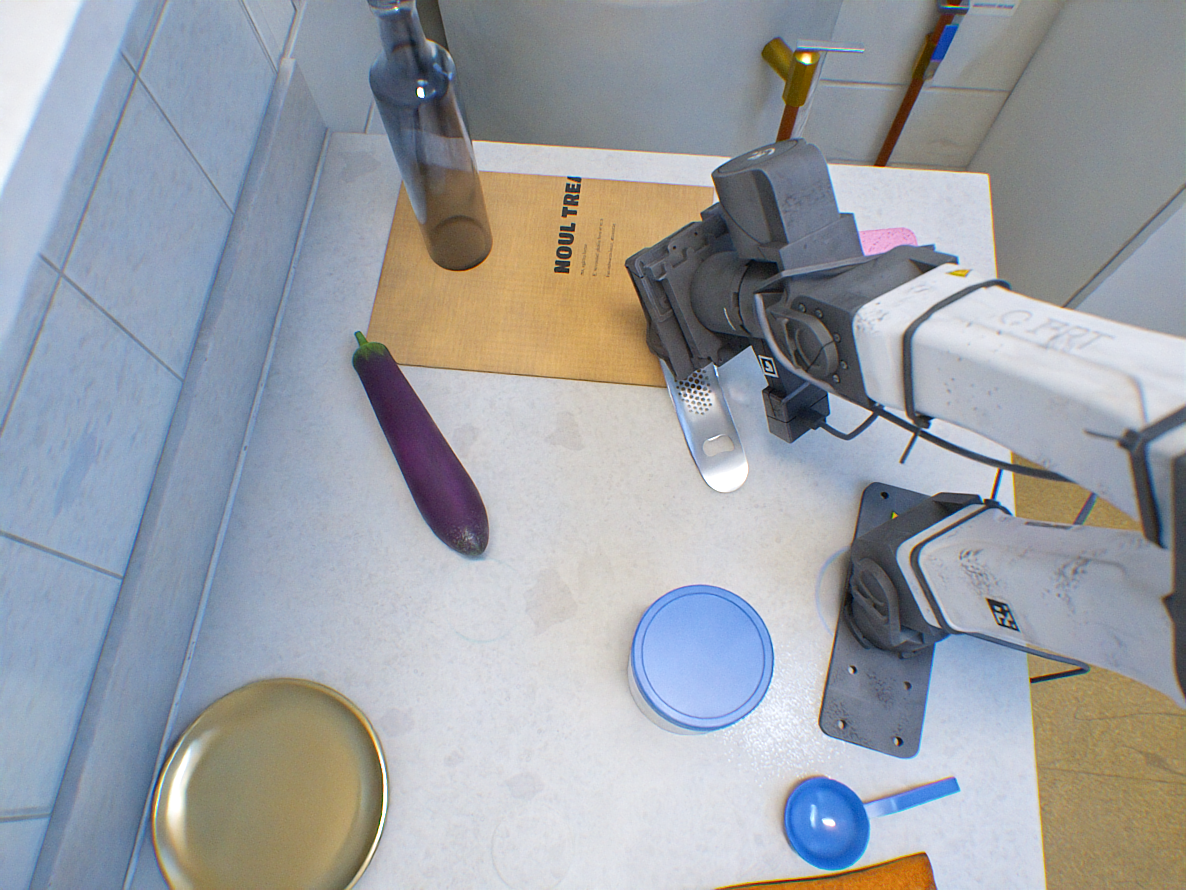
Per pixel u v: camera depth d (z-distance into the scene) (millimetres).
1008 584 412
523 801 598
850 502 669
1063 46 1274
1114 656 360
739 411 700
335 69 867
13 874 490
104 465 541
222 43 637
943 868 574
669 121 877
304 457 698
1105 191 1116
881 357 406
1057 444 330
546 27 787
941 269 415
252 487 690
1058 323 339
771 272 513
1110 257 1091
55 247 479
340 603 653
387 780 595
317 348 735
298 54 778
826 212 468
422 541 669
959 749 601
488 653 636
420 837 591
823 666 624
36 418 476
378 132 1013
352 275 761
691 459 687
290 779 607
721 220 590
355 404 714
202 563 654
